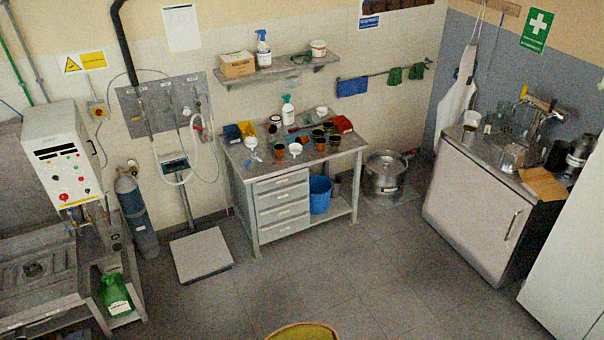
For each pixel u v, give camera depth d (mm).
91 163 2432
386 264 3261
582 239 2276
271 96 3202
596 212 2157
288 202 3053
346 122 3239
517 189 2579
